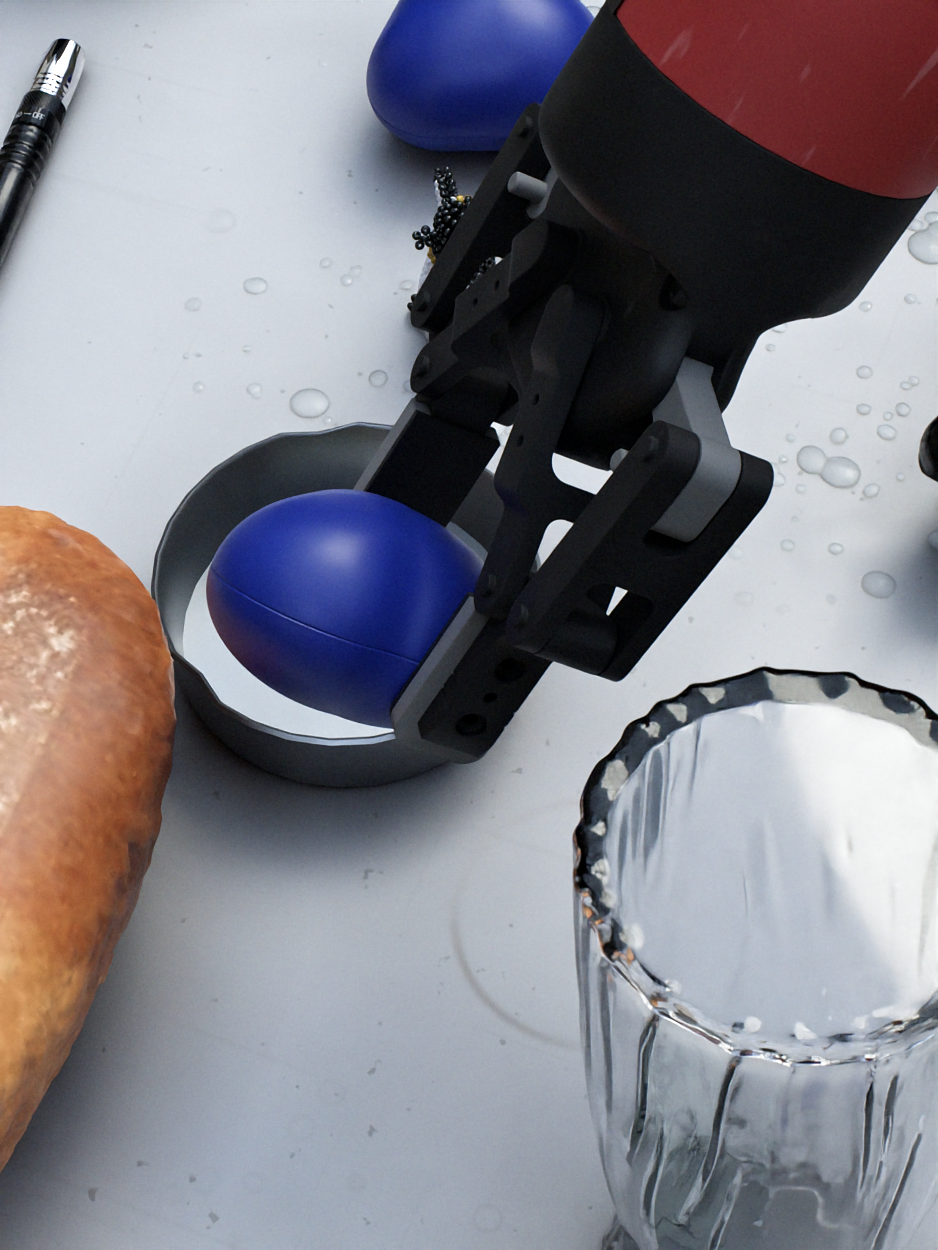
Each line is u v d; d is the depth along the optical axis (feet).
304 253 3.083
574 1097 2.548
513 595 2.179
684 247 2.072
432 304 2.433
